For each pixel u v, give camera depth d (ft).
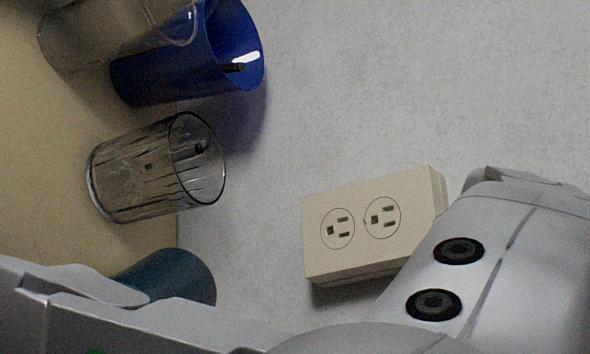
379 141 2.325
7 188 1.989
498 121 2.160
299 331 2.252
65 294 0.488
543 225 0.467
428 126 2.261
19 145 2.060
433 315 0.395
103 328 0.460
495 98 2.187
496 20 2.263
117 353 0.458
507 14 2.252
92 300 0.486
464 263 0.430
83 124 2.297
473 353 0.331
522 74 2.170
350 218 2.152
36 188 2.076
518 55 2.194
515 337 0.383
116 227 2.313
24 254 1.985
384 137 2.321
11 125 2.052
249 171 2.523
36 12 2.236
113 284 0.523
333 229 2.168
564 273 0.421
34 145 2.107
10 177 2.007
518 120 2.133
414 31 2.388
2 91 2.053
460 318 0.394
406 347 0.318
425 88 2.306
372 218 2.130
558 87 2.106
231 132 2.611
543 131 2.088
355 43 2.482
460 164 2.175
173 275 2.110
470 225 0.468
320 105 2.470
